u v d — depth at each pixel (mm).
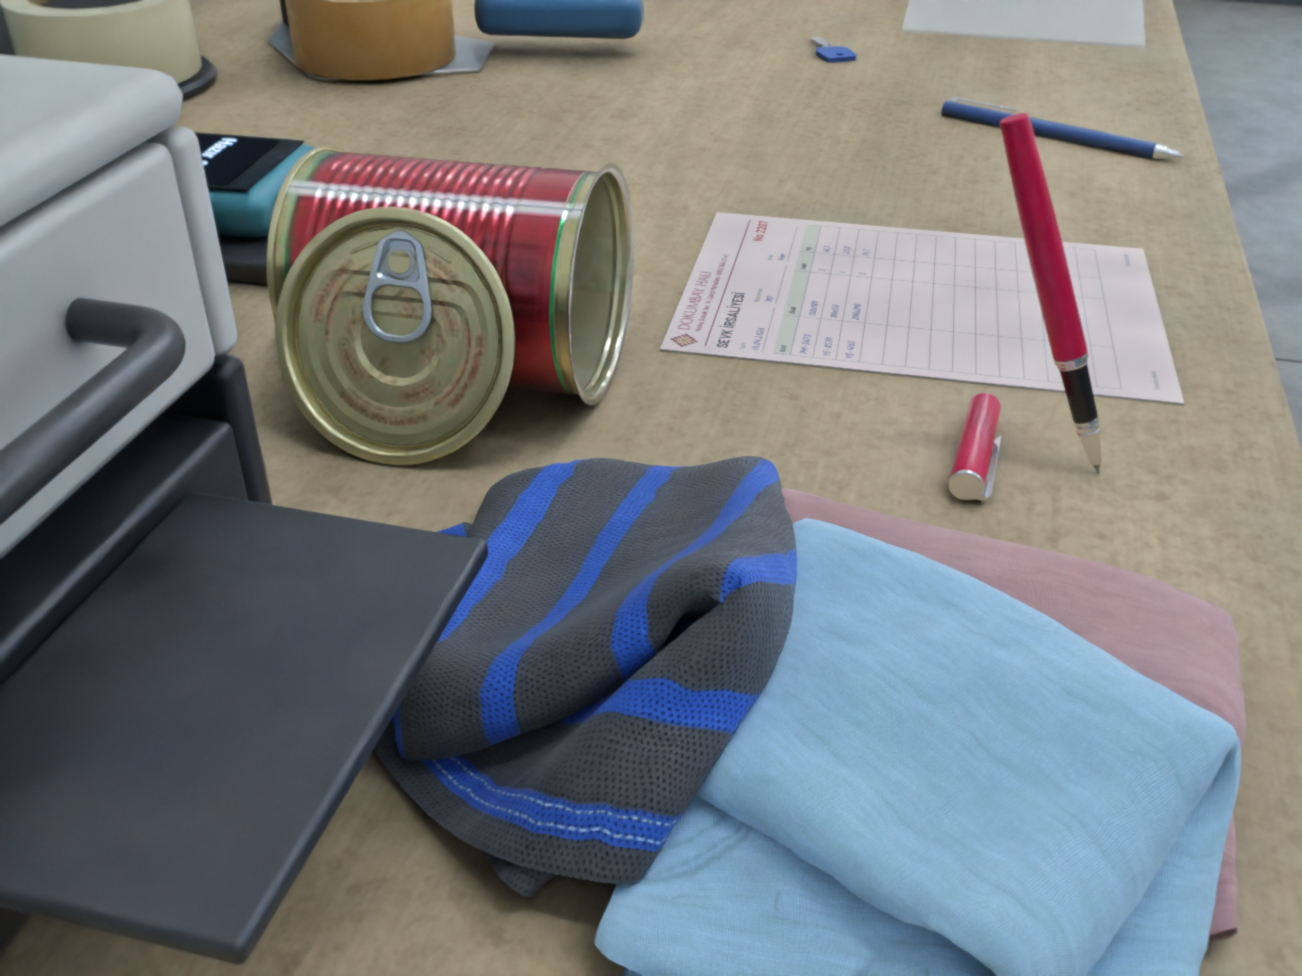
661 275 592
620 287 521
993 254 611
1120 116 779
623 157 717
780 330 546
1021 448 473
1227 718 314
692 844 304
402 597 301
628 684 309
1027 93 814
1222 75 3803
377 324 459
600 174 456
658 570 336
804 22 948
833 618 342
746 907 289
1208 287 585
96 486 327
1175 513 440
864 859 277
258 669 281
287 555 314
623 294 521
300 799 250
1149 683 305
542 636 337
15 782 254
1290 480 457
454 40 855
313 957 294
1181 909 287
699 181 688
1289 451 472
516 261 444
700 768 302
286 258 462
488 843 307
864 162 713
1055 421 489
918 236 628
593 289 524
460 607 366
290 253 461
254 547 317
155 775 255
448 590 303
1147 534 430
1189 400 502
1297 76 3800
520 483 420
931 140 742
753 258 606
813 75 842
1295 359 2377
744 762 303
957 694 309
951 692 309
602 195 499
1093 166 710
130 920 228
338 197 462
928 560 357
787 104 794
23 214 271
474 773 334
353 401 464
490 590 374
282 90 810
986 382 511
